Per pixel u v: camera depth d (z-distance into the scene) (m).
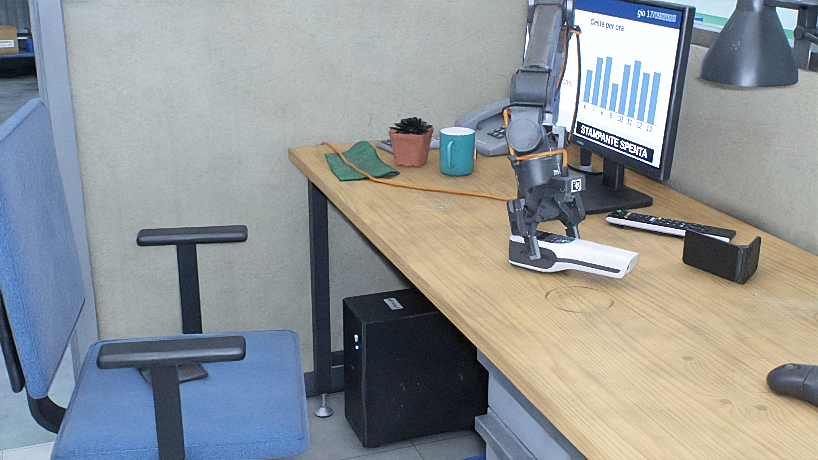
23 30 7.671
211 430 1.708
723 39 1.503
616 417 1.204
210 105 2.402
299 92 2.472
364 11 2.466
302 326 2.681
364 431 2.474
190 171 2.436
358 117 2.549
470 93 2.641
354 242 2.657
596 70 1.954
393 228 1.872
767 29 1.474
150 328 2.527
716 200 2.012
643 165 1.838
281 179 2.527
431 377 2.493
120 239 2.427
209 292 2.554
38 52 2.266
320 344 2.582
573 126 1.904
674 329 1.447
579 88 1.889
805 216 1.777
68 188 2.330
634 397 1.251
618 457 1.119
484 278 1.633
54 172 1.838
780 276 1.648
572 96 2.038
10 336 1.596
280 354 1.982
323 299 2.544
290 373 1.916
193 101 2.384
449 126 2.650
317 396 2.763
